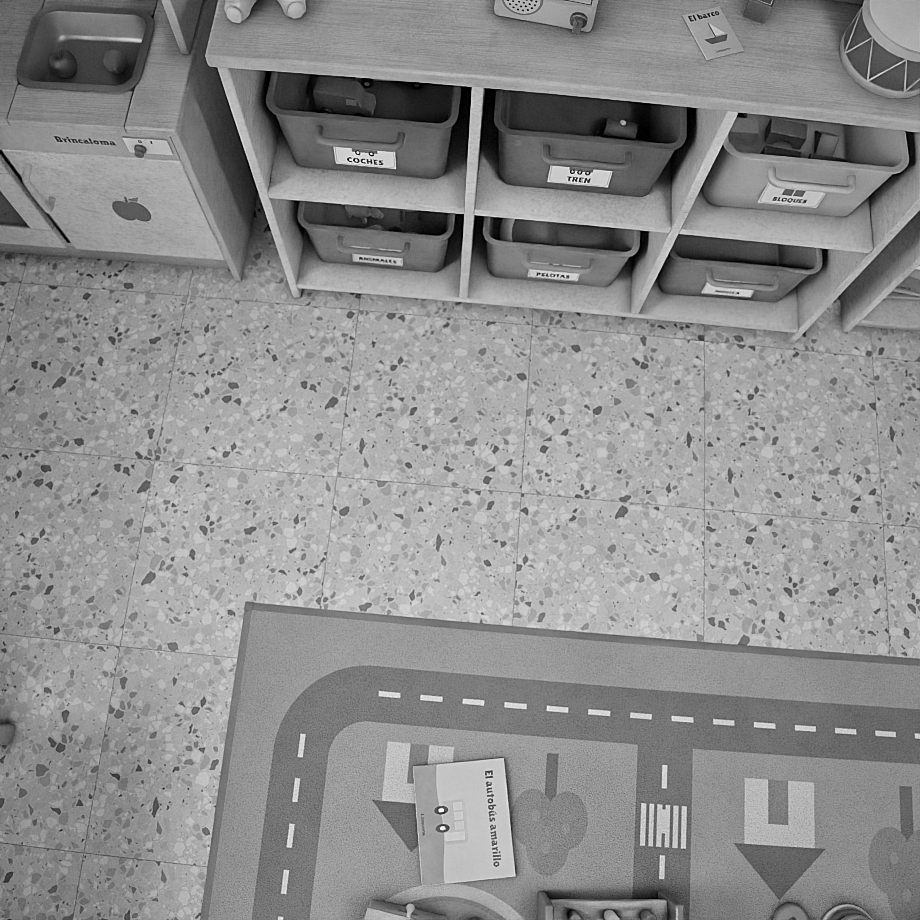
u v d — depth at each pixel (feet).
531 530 5.986
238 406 6.201
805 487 6.123
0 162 5.206
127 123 4.732
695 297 6.296
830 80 4.051
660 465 6.146
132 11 4.950
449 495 6.045
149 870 5.288
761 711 5.648
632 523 6.017
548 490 6.072
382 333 6.395
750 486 6.116
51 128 4.776
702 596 5.878
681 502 6.070
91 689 5.601
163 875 5.282
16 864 5.273
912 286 6.306
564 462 6.135
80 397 6.194
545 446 6.167
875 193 5.165
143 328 6.364
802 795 5.497
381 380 6.285
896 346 6.469
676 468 6.142
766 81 4.038
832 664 5.748
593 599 5.856
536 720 5.602
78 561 5.846
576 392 6.294
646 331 6.451
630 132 5.102
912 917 5.288
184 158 5.033
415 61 4.018
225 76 4.186
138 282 6.473
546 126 5.312
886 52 3.823
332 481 6.055
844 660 5.757
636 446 6.183
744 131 5.204
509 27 4.092
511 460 6.131
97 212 5.687
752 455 6.184
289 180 5.173
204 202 5.476
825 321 6.515
